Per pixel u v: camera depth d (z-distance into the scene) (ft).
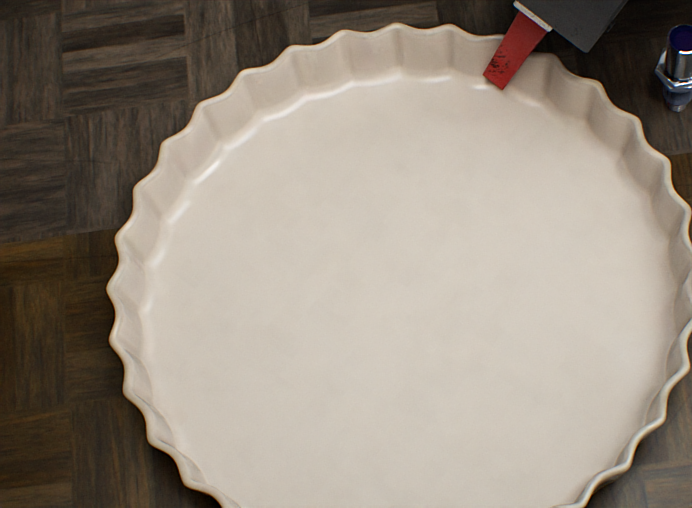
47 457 2.937
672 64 2.968
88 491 2.904
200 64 3.250
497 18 3.233
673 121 3.106
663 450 2.842
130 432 2.943
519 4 2.768
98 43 3.292
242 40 3.264
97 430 2.950
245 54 3.250
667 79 2.996
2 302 3.072
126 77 3.253
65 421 2.963
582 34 2.727
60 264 3.094
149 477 2.905
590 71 3.166
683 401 2.875
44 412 2.973
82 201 3.147
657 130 3.101
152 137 3.191
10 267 3.101
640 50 3.176
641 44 3.181
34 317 3.053
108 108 3.227
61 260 3.097
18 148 3.209
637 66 3.162
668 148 3.083
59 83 3.262
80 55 3.284
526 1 2.748
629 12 3.213
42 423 2.965
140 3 3.323
